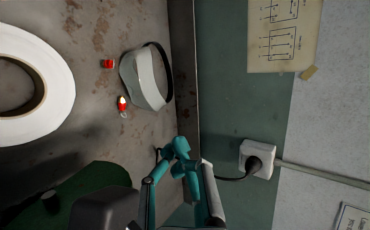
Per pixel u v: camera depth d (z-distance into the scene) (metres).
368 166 0.343
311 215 0.440
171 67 0.524
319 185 0.407
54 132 0.302
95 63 0.341
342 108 0.339
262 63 0.401
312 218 0.441
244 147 0.445
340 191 0.385
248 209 0.557
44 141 0.292
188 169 0.213
